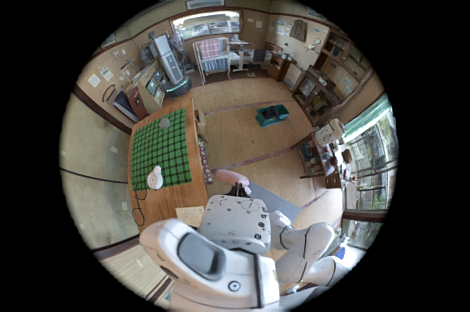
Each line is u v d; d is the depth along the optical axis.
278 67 1.316
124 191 0.754
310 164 0.911
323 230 0.115
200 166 0.427
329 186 0.872
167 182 0.407
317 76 0.663
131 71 0.745
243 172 1.101
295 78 1.175
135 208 0.350
